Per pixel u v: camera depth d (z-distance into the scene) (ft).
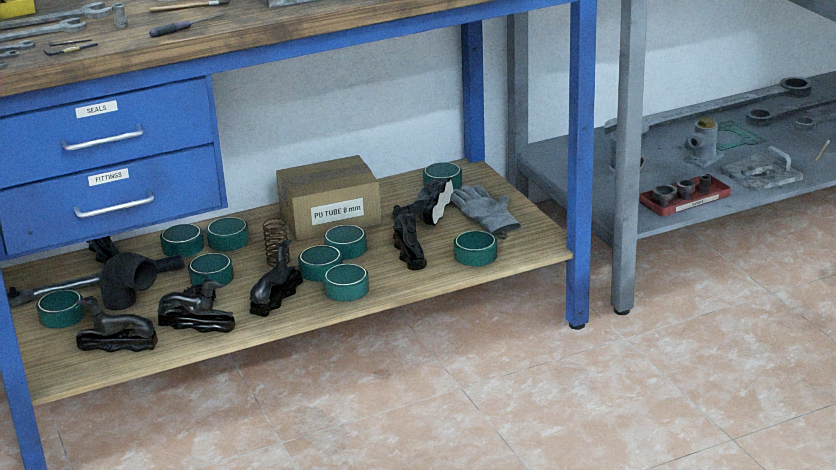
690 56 11.366
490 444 8.507
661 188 9.853
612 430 8.581
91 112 7.341
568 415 8.739
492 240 9.262
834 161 10.378
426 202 9.798
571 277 9.418
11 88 6.946
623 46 8.760
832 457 8.249
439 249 9.422
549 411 8.786
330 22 7.548
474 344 9.515
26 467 8.172
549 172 10.412
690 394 8.884
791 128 10.938
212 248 9.561
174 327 8.642
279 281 8.855
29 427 8.055
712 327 9.578
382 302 8.833
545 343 9.489
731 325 9.591
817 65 12.029
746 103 11.345
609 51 10.985
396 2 7.667
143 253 9.548
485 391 9.012
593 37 8.518
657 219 9.674
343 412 8.870
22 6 7.659
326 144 10.251
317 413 8.872
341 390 9.090
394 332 9.695
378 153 10.485
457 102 10.583
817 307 9.751
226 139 9.874
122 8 7.377
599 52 10.947
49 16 7.554
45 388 8.122
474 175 10.420
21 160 7.295
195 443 8.641
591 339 9.509
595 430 8.588
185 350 8.427
